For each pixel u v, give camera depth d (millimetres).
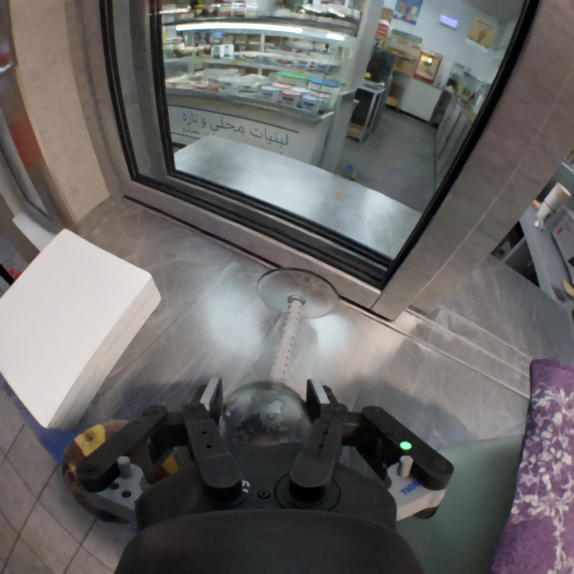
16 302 180
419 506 65
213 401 129
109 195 334
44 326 175
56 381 151
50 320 180
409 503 63
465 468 101
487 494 72
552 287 478
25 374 147
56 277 205
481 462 96
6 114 173
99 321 187
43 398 140
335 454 79
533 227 648
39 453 742
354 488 68
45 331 173
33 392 140
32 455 723
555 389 61
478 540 56
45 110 171
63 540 537
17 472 641
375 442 112
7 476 602
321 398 134
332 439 88
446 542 69
